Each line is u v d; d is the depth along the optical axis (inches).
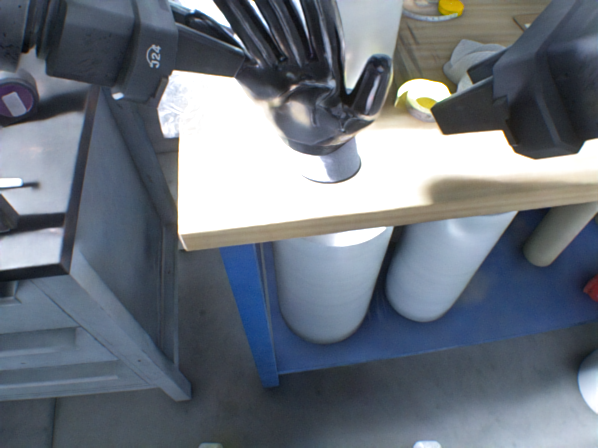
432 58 25.52
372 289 40.05
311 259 31.39
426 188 20.46
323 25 10.55
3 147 23.37
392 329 46.99
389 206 19.95
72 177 22.14
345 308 38.69
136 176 44.74
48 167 22.51
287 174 20.99
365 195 20.29
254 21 11.22
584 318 47.03
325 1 9.92
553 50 7.47
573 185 20.49
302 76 12.51
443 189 20.42
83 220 30.19
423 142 21.98
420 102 23.52
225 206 20.06
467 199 20.15
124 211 39.60
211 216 19.79
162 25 9.84
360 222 20.49
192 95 24.02
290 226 20.01
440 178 20.77
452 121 10.45
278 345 46.26
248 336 34.82
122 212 39.00
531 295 48.70
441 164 21.22
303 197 20.27
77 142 23.41
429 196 20.22
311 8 10.10
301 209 19.92
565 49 7.28
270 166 21.26
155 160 45.77
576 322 46.81
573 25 7.76
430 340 46.25
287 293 39.23
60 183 21.93
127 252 39.10
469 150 21.68
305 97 13.26
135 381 40.97
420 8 28.35
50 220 20.73
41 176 22.20
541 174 20.85
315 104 13.31
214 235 19.81
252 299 29.19
